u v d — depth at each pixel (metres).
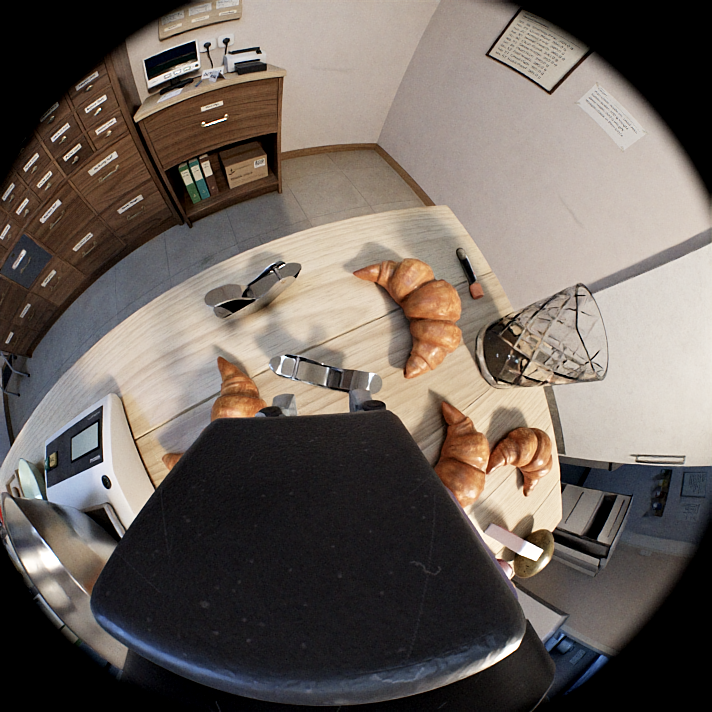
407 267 0.204
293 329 0.218
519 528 0.245
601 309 0.619
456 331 0.203
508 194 0.825
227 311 0.188
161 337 0.186
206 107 0.379
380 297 0.243
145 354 0.179
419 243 0.268
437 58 0.394
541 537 0.207
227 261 0.213
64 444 0.101
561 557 0.710
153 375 0.179
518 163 0.645
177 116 0.337
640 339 0.438
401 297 0.219
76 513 0.060
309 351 0.218
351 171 1.328
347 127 1.114
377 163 1.405
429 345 0.210
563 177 0.486
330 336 0.225
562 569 0.762
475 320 0.268
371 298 0.240
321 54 0.413
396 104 0.918
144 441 0.166
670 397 0.281
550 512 0.266
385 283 0.223
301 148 1.189
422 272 0.203
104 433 0.121
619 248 0.417
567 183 0.488
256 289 0.192
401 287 0.210
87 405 0.147
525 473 0.235
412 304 0.209
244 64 0.276
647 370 0.421
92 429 0.118
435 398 0.239
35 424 0.097
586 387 0.828
